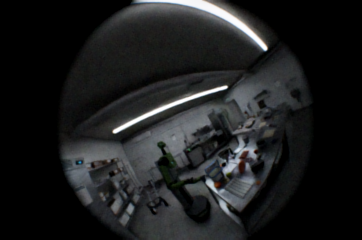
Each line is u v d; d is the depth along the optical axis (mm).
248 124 2014
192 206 1059
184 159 3888
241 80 3308
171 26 541
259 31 654
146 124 3414
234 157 1013
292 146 856
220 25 631
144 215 1207
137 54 714
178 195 1037
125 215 888
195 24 586
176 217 1044
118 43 435
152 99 1951
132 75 980
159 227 808
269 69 1862
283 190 432
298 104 1251
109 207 712
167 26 525
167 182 866
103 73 614
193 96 3055
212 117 4376
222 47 1142
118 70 745
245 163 761
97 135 1643
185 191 1213
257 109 3281
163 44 760
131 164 3200
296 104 1337
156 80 1402
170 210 1303
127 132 2964
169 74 1424
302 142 639
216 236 425
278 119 977
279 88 1835
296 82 1050
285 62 1101
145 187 3060
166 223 909
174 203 1539
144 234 598
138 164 3296
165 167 973
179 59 1158
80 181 378
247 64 2158
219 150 3745
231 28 684
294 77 1047
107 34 269
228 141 3971
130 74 939
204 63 1514
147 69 1046
